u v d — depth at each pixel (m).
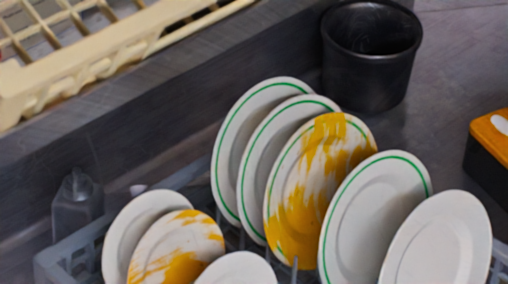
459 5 2.474
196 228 1.850
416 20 2.233
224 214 1.941
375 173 1.841
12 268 1.952
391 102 2.237
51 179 1.987
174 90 2.083
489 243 1.885
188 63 1.324
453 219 1.824
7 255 1.971
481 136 2.079
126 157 2.085
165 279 1.842
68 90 1.209
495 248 1.890
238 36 1.356
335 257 1.828
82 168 2.024
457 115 2.255
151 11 1.199
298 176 1.898
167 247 1.831
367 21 2.292
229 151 1.923
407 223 1.748
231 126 1.911
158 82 1.312
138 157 2.106
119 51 1.197
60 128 1.237
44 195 1.994
